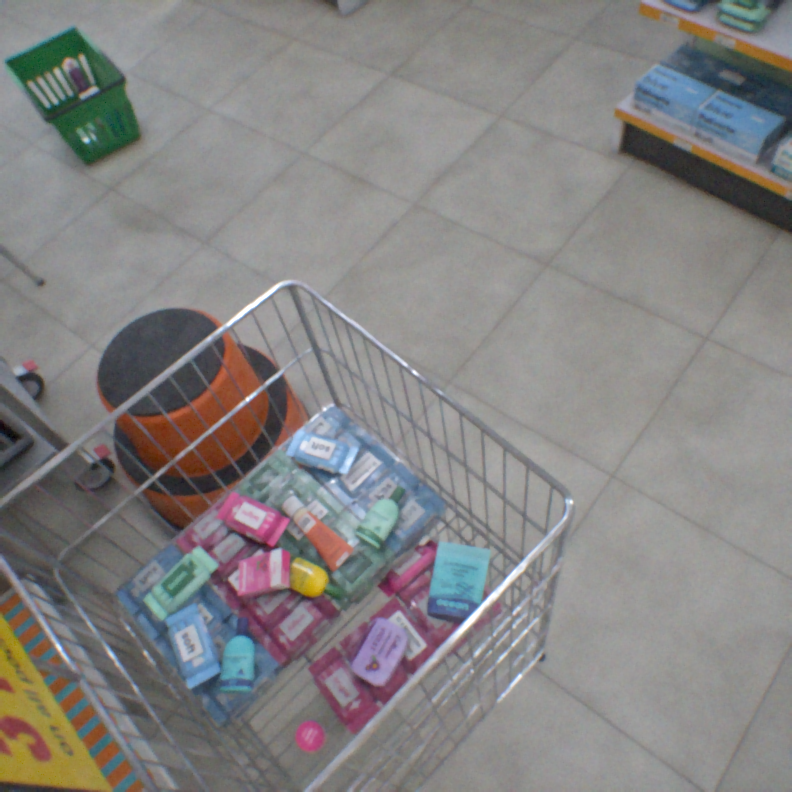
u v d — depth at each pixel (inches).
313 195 87.11
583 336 71.57
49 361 79.07
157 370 55.21
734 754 51.58
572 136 86.45
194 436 55.76
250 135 94.54
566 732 53.72
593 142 85.46
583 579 59.34
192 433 55.39
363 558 41.68
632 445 64.88
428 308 75.93
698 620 56.54
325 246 82.50
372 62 99.18
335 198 86.34
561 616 58.06
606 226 78.51
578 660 56.19
